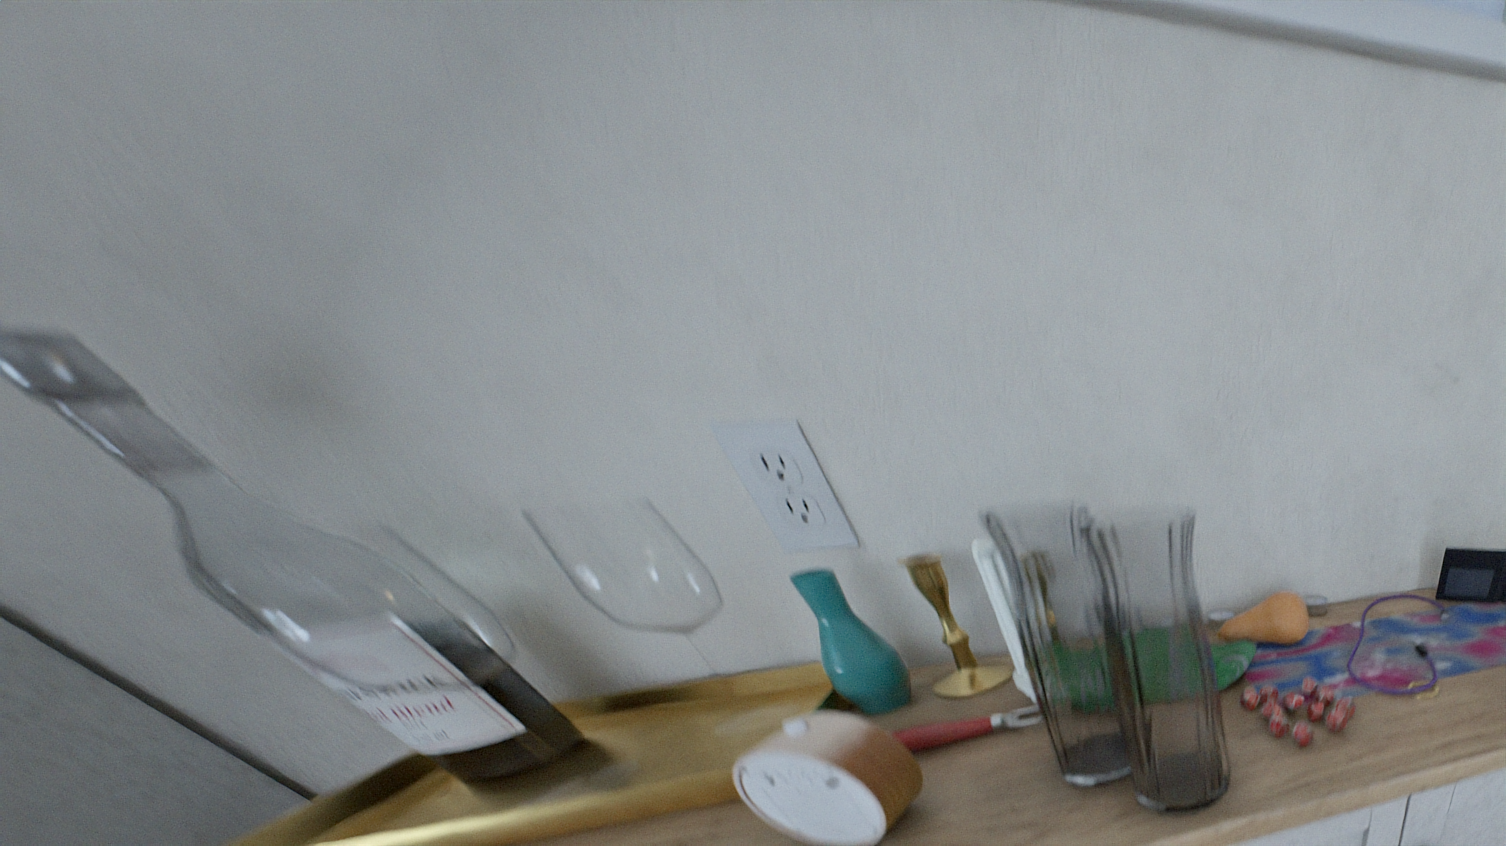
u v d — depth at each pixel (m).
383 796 0.385
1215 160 0.448
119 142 0.290
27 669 0.365
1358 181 0.490
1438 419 0.653
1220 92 0.426
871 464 0.484
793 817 0.322
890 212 0.402
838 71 0.358
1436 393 0.633
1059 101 0.399
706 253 0.382
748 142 0.361
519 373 0.384
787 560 0.503
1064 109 0.403
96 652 0.389
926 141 0.388
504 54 0.314
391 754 0.483
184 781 0.414
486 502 0.414
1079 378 0.502
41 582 0.363
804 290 0.409
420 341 0.361
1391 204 0.509
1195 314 0.505
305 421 0.363
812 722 0.312
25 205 0.291
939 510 0.523
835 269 0.408
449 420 0.385
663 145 0.350
